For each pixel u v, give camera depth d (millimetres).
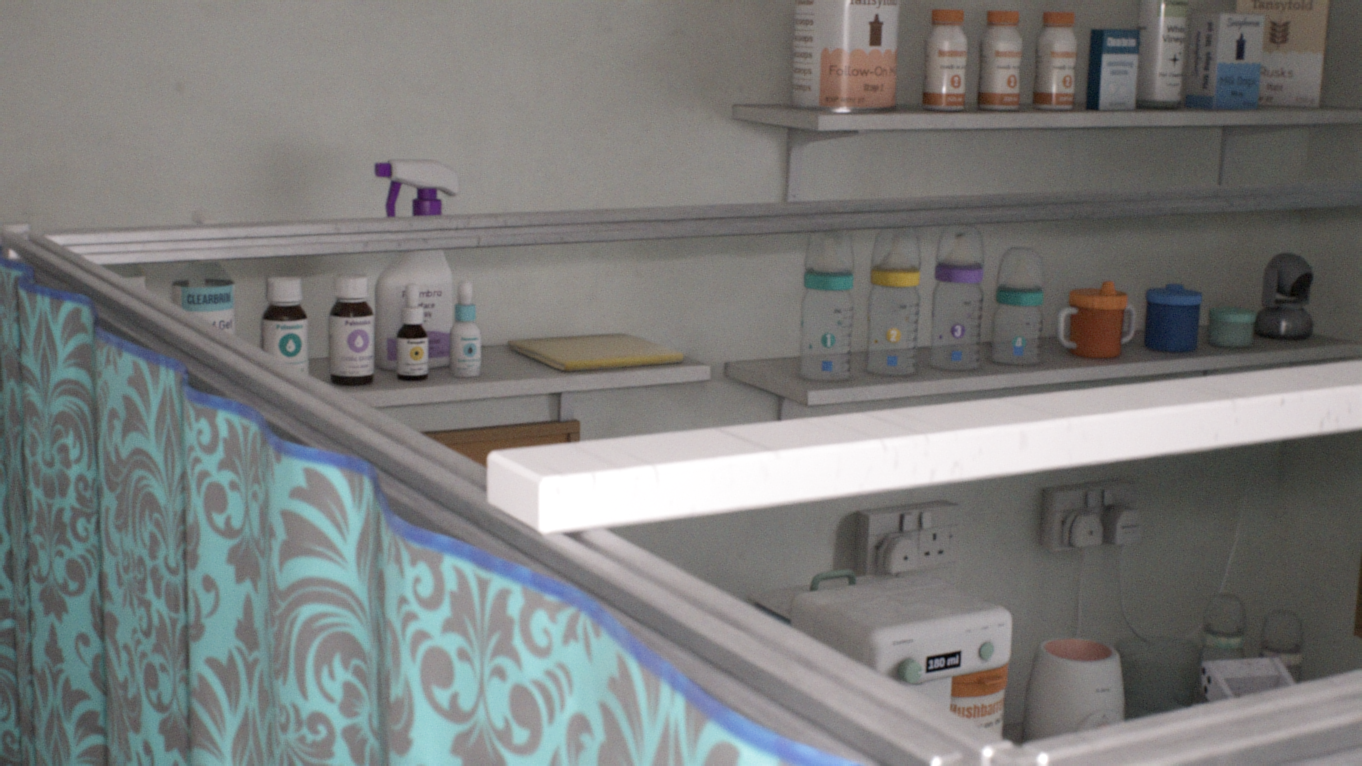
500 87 2222
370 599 600
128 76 2025
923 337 2569
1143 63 2474
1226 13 2492
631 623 485
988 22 2524
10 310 1009
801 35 2274
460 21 2185
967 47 2319
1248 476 2854
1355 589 2809
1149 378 2769
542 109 2252
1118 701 2587
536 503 517
